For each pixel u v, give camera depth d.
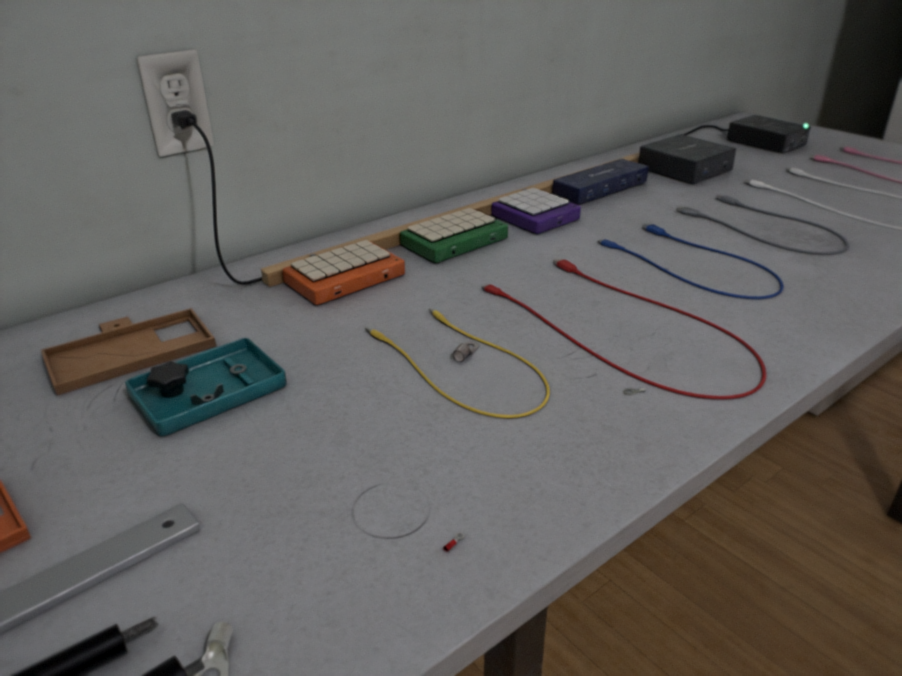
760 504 1.642
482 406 0.696
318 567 0.530
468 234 0.994
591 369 0.748
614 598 1.426
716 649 1.328
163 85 0.841
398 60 1.032
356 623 0.489
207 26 0.851
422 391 0.718
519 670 0.638
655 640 1.345
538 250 1.001
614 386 0.722
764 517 1.607
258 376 0.736
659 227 1.047
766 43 1.606
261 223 0.997
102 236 0.870
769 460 1.769
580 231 1.056
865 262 0.958
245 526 0.565
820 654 1.317
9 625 0.486
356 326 0.828
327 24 0.943
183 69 0.849
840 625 1.368
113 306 0.875
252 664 0.463
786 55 1.678
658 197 1.172
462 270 0.950
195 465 0.627
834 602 1.413
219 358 0.763
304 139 0.988
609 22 1.269
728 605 1.409
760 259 0.969
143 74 0.824
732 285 0.906
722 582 1.457
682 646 1.334
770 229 1.056
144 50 0.819
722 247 1.003
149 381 0.692
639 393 0.711
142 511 0.580
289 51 0.926
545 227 1.047
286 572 0.526
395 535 0.556
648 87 1.408
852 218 1.088
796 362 0.755
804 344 0.785
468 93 1.135
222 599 0.507
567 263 0.947
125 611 0.499
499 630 0.499
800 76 1.756
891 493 1.668
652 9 1.326
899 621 1.375
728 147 1.260
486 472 0.616
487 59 1.132
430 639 0.478
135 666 0.463
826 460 1.767
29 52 0.751
